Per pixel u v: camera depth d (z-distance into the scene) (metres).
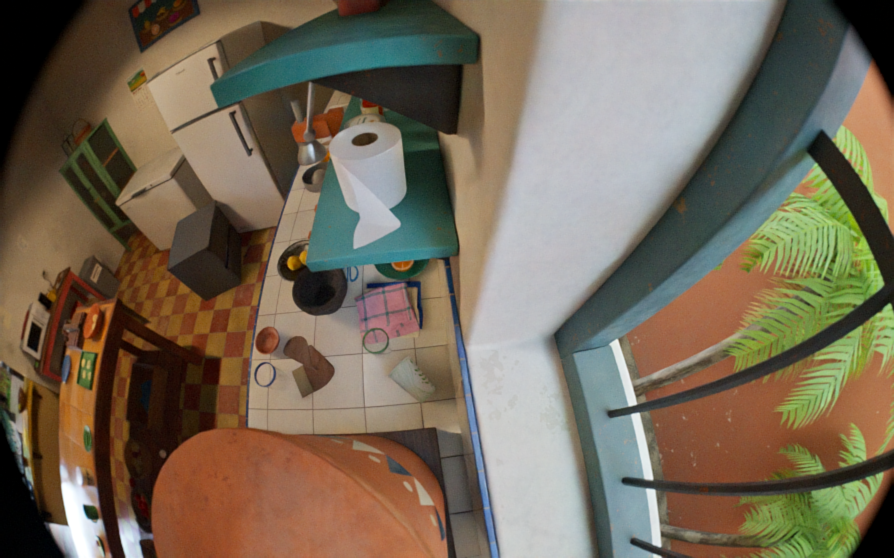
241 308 1.691
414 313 0.773
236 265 1.745
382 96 0.236
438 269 0.827
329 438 0.263
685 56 0.081
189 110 0.945
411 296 0.799
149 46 0.617
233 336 1.582
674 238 0.193
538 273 0.268
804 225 0.267
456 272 0.453
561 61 0.094
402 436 0.496
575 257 0.251
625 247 0.247
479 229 0.247
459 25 0.173
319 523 0.126
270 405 0.631
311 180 0.775
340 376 0.694
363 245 0.367
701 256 0.180
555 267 0.263
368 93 0.230
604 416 0.355
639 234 0.229
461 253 0.375
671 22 0.066
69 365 0.448
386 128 0.350
